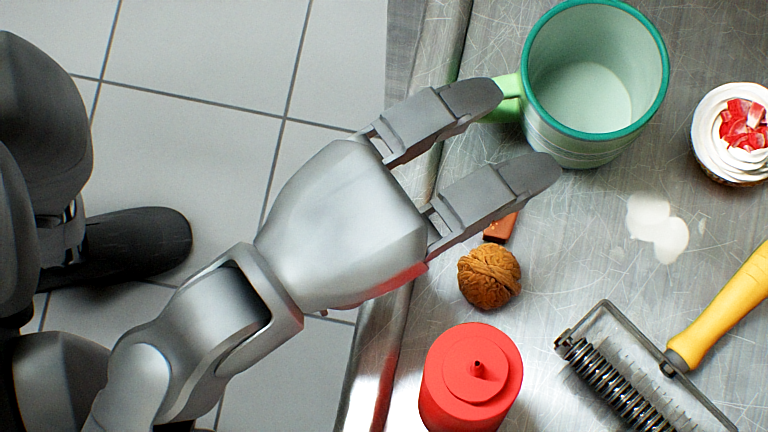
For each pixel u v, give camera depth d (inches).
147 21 91.16
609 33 53.05
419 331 54.06
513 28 55.63
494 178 47.63
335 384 88.19
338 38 91.08
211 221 89.48
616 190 54.81
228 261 48.31
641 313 54.20
